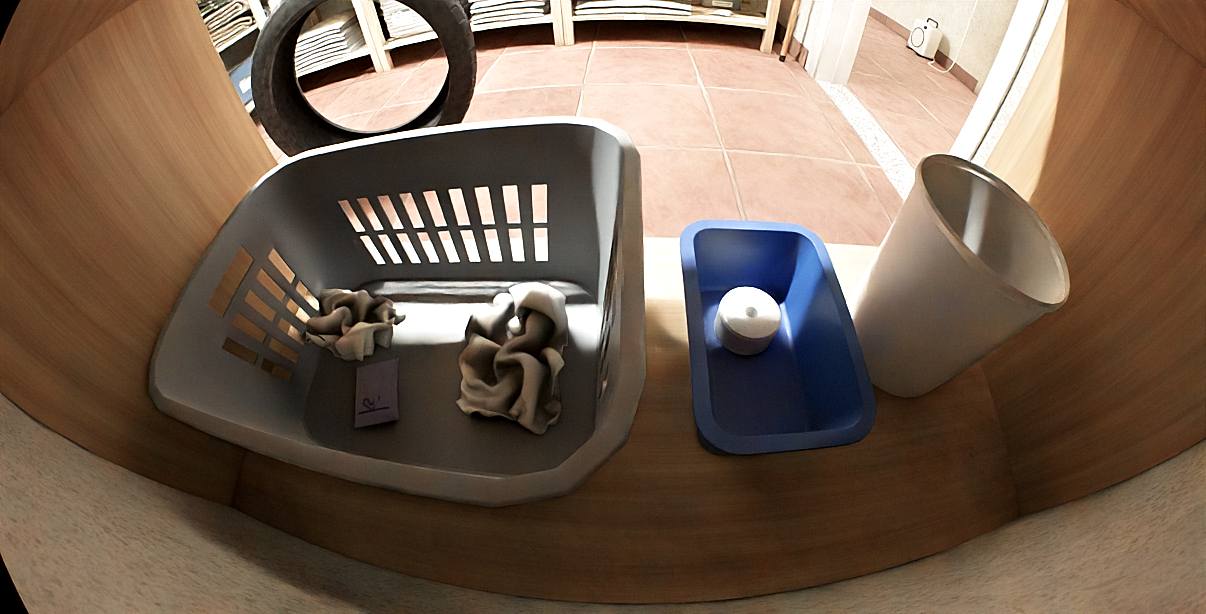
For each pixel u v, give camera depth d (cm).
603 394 35.7
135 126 19.8
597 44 152.1
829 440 32.5
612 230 43.9
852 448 42.8
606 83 125.5
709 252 51.9
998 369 43.8
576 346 52.1
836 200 88.4
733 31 169.2
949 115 130.6
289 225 45.1
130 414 21.1
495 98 121.8
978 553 24.4
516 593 34.3
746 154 98.8
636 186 33.4
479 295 57.2
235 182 39.8
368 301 46.1
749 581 34.7
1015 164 38.3
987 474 37.7
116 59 13.3
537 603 32.4
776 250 51.1
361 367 48.5
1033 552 15.7
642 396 48.3
